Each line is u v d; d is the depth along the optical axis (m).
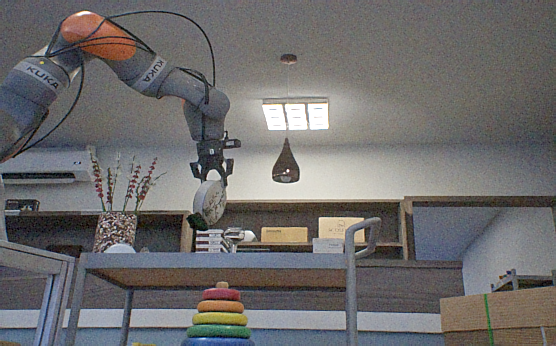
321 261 1.805
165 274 2.052
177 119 5.201
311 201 5.133
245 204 5.242
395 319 3.156
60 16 3.806
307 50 4.087
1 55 4.281
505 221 7.326
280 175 3.765
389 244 4.931
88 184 5.719
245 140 5.609
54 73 1.778
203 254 1.846
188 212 5.030
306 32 3.884
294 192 5.500
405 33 3.876
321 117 4.956
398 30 3.845
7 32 4.002
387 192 5.421
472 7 3.616
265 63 4.263
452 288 3.188
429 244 9.400
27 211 5.166
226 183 2.002
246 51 4.118
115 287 3.352
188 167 5.695
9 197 5.739
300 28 3.843
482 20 3.737
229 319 0.992
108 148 5.849
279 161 3.819
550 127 5.192
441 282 3.204
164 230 5.440
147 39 4.014
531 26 3.795
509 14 3.679
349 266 1.793
